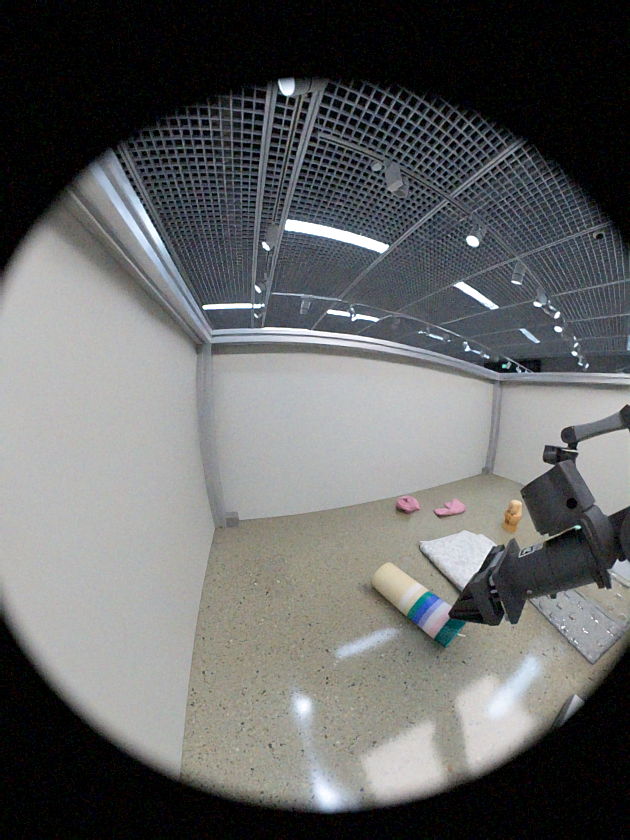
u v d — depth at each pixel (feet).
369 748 0.333
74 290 0.251
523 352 18.149
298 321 18.533
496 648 0.632
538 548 0.481
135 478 0.654
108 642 0.268
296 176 3.557
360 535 1.947
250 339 1.730
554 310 4.868
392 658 0.743
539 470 2.451
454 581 1.164
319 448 2.292
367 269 9.374
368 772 0.248
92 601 0.280
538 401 2.402
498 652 0.606
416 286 10.588
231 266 8.451
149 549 0.660
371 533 1.971
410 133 1.912
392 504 2.554
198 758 0.237
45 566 0.186
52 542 0.221
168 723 0.282
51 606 0.165
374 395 2.376
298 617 1.046
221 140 1.999
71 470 0.318
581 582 0.300
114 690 0.200
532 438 2.571
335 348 2.126
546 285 6.165
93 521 0.375
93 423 0.416
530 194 2.361
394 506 2.500
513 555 0.575
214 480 1.874
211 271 8.577
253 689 0.574
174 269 0.630
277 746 0.340
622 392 1.135
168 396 1.039
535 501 0.513
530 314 9.777
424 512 2.297
